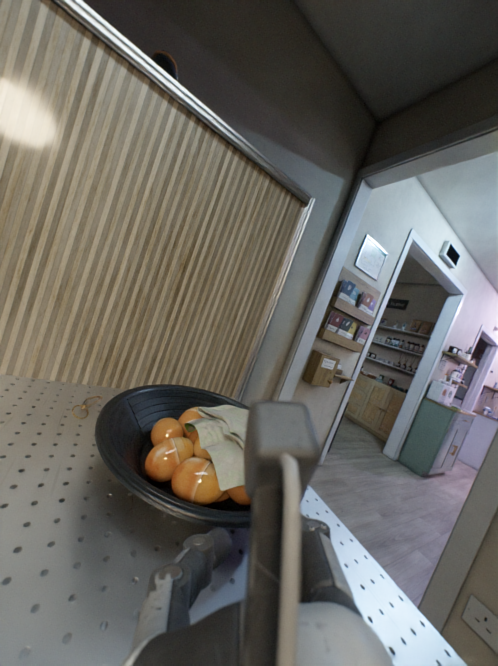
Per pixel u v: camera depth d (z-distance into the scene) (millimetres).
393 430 3015
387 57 1234
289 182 659
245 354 740
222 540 160
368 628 69
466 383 4674
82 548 240
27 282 460
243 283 680
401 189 1852
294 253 718
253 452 56
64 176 450
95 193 478
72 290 496
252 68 1133
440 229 2254
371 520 1683
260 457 55
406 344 3720
